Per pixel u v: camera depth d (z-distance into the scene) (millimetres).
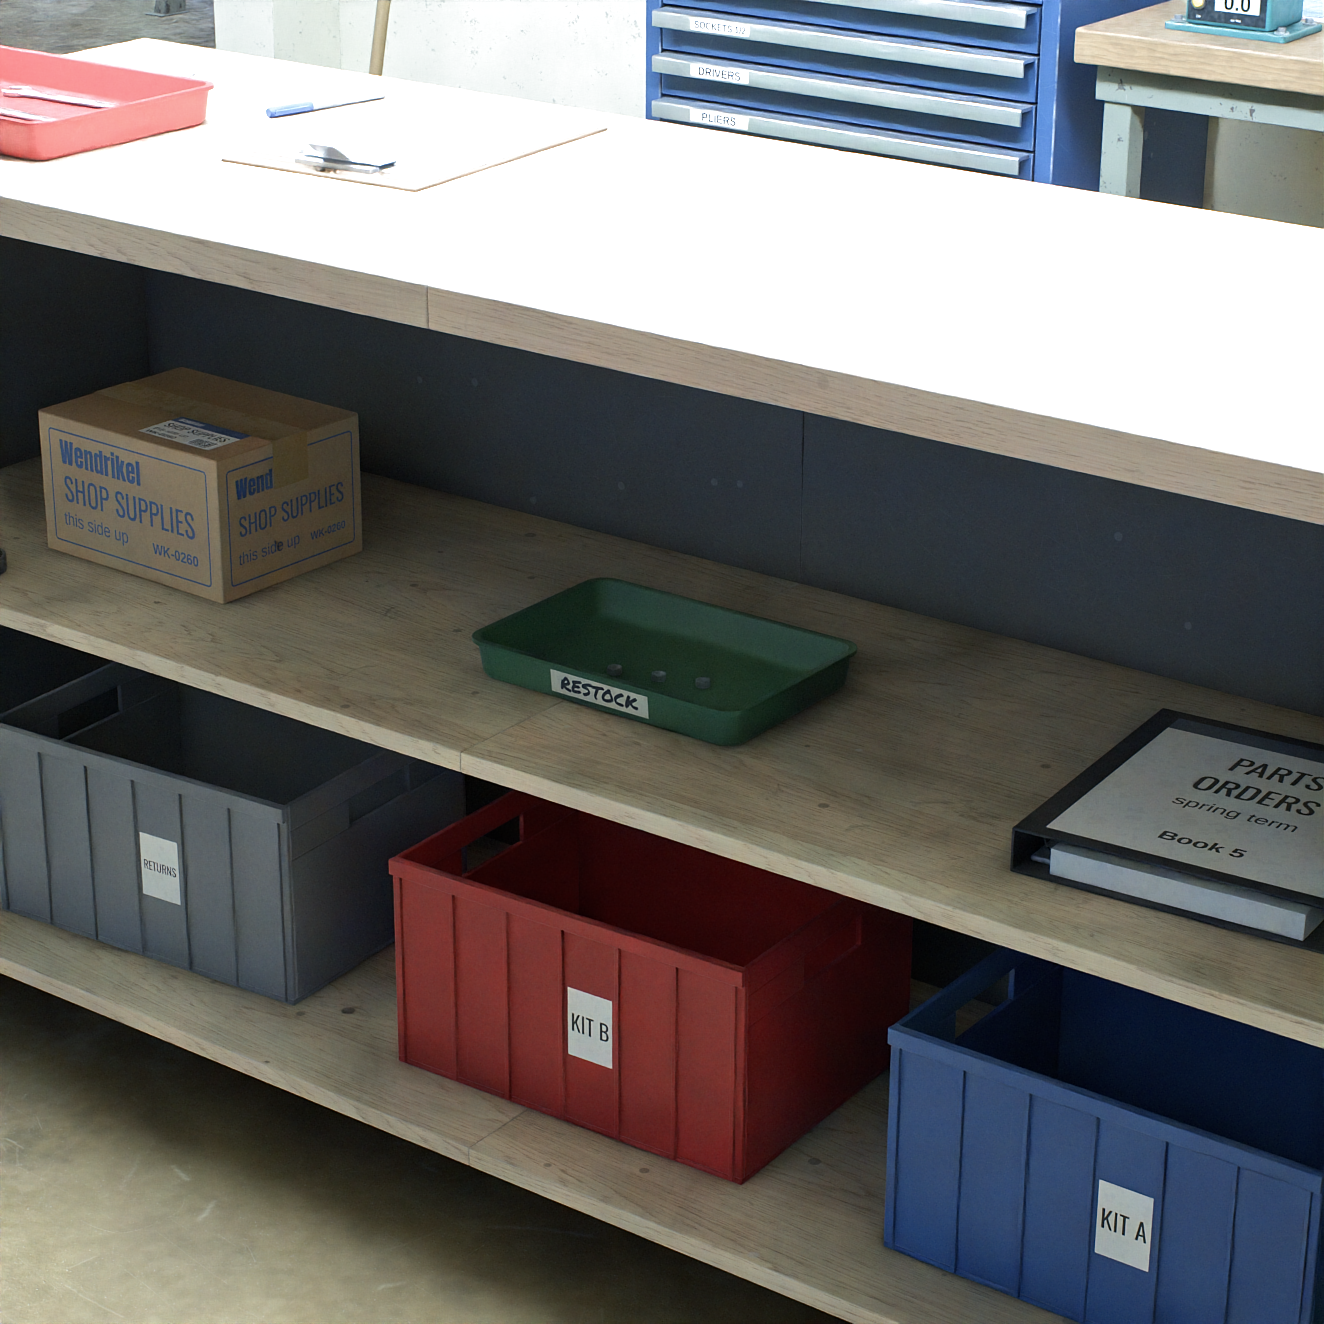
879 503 3008
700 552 3163
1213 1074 2792
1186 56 3891
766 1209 2752
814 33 4238
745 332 2384
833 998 2859
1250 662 2812
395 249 2616
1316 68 3791
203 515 3008
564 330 2443
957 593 2985
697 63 4371
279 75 3304
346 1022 3068
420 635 2957
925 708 2796
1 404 3399
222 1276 2862
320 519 3110
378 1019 3075
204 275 2668
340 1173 3031
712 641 2926
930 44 4160
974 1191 2615
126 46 3451
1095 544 2874
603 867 3165
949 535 2970
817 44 4240
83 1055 3246
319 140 2987
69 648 3571
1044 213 2748
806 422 3032
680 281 2524
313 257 2589
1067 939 2372
